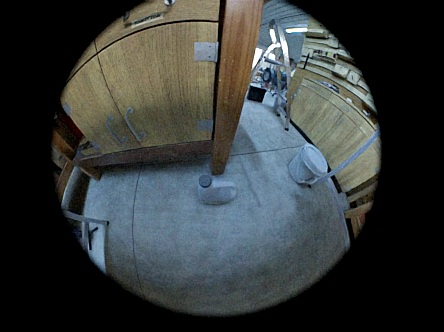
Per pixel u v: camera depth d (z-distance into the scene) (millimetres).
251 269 249
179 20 60
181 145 346
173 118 251
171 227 401
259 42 3763
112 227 274
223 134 344
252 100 1764
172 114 240
